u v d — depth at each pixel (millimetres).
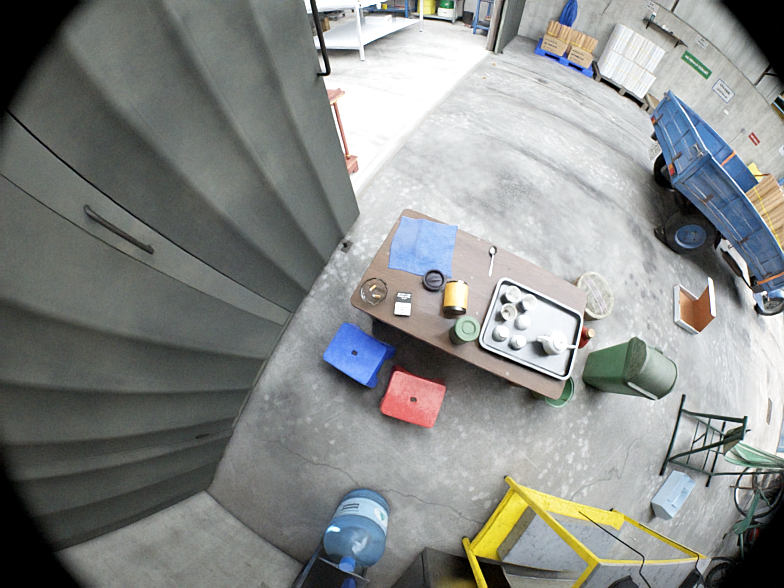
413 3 3137
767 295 848
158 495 580
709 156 639
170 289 537
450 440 1120
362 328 1313
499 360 841
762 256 631
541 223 1497
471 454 1091
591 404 1126
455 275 945
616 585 218
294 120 660
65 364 240
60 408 214
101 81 134
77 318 265
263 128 585
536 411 1142
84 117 146
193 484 835
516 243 1451
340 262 1436
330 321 1328
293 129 688
